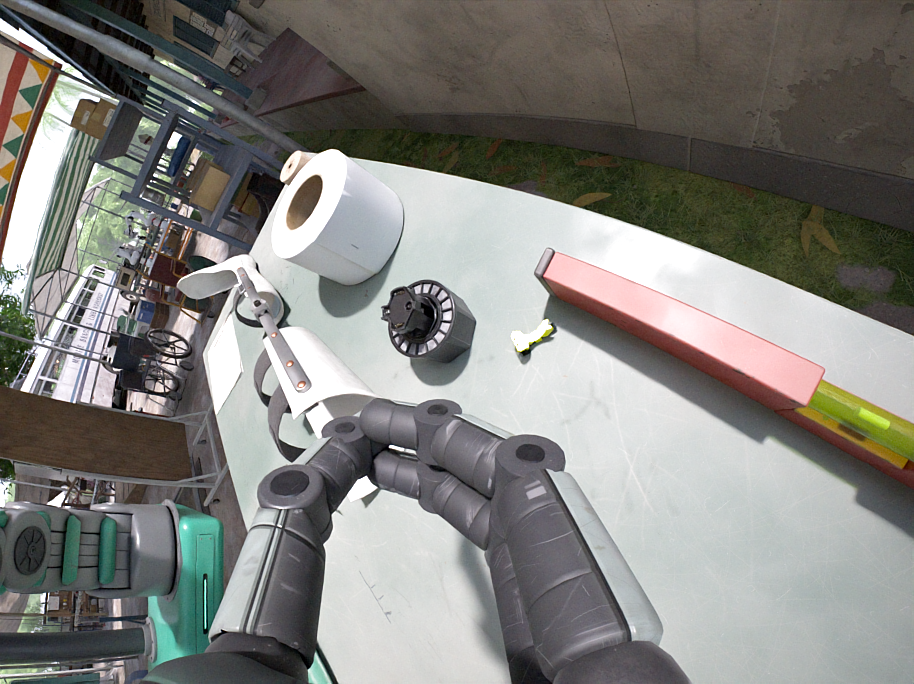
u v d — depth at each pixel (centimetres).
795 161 30.5
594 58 52.5
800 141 27.4
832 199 27.7
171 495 293.9
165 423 221.6
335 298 46.1
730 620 6.8
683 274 15.0
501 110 98.2
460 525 7.9
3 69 167.4
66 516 32.6
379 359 35.9
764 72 25.3
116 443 179.4
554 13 48.7
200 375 315.0
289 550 6.1
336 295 46.2
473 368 26.6
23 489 580.2
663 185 64.0
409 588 22.8
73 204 494.4
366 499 30.4
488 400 24.5
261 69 450.7
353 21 92.8
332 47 117.8
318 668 24.7
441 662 17.4
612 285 15.6
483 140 123.9
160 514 44.3
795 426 7.8
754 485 8.6
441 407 9.6
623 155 73.8
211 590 38.5
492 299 27.2
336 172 35.1
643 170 69.0
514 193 28.1
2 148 209.3
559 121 81.9
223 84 296.3
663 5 30.6
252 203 175.9
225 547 182.1
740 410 10.4
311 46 250.9
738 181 46.3
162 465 186.2
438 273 33.1
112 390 759.1
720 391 11.7
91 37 59.7
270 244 71.5
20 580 20.6
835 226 28.5
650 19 34.6
